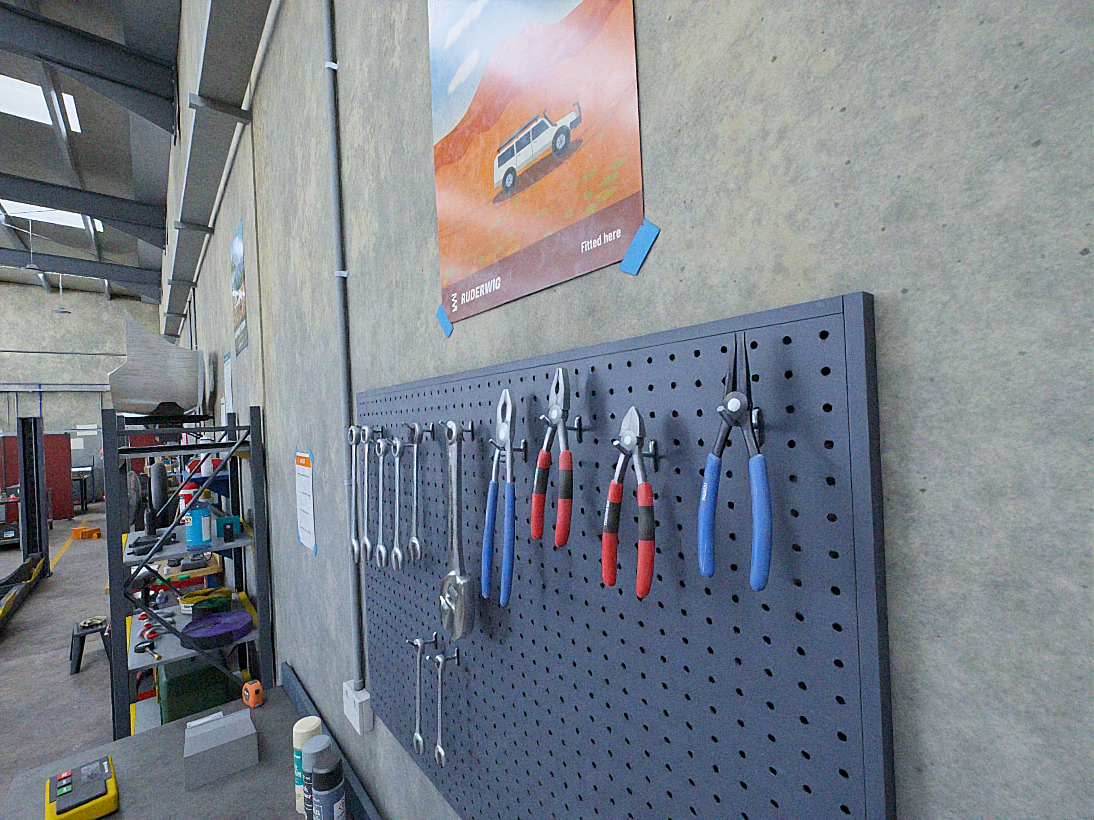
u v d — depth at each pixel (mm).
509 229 646
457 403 736
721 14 406
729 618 399
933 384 306
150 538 2076
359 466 1092
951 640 303
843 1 337
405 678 931
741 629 391
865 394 317
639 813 482
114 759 1445
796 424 352
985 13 281
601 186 516
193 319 4572
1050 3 261
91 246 10407
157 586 3153
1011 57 273
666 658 450
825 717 344
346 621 1277
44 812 1252
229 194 2634
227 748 1359
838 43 340
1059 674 268
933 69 300
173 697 2129
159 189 8123
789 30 365
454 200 756
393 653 974
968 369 292
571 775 561
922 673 316
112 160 7528
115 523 1774
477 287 713
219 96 1985
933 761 313
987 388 286
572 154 548
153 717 2243
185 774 1303
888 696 326
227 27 1647
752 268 394
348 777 1215
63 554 7878
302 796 1209
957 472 298
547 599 584
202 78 1879
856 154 334
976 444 291
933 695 312
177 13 4734
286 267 1660
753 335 374
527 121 609
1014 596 280
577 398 530
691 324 439
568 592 553
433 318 831
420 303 867
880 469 328
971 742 298
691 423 420
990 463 286
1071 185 258
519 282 632
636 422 427
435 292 822
